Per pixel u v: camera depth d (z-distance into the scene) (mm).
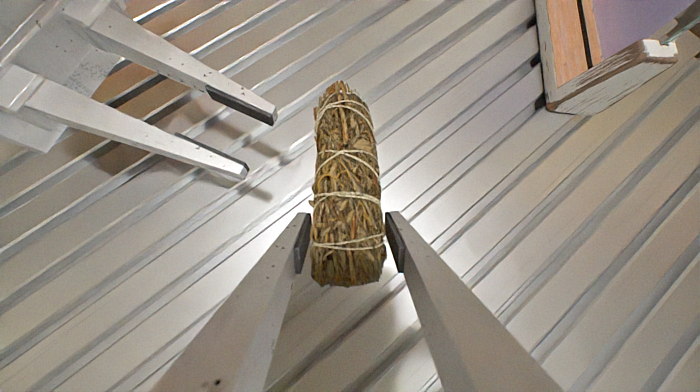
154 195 192
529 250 189
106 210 188
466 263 185
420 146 212
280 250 81
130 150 200
